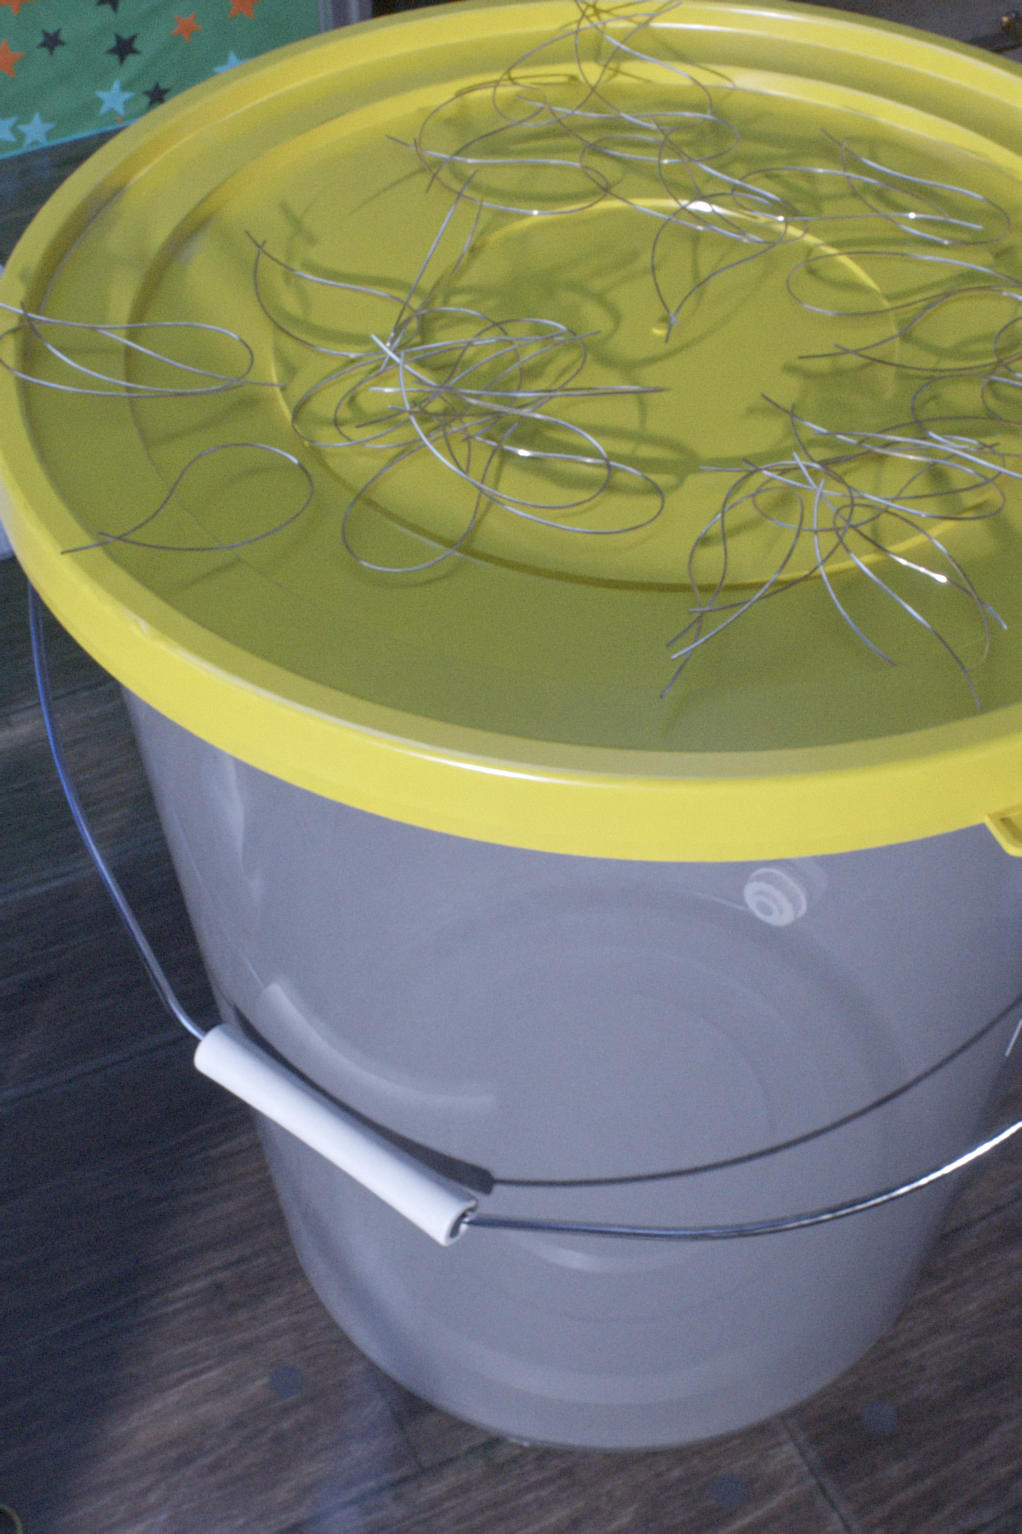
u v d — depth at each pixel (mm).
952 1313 692
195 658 374
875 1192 447
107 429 436
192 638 377
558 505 423
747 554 412
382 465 432
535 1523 641
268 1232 718
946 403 447
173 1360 683
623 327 470
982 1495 645
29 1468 654
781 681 389
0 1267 707
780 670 391
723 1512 643
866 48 554
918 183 517
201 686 375
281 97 538
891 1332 688
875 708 375
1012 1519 638
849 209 504
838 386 454
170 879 832
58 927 815
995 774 361
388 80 544
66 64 1215
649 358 461
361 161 525
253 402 452
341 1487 650
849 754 356
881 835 364
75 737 888
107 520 414
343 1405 671
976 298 476
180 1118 752
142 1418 667
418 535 419
